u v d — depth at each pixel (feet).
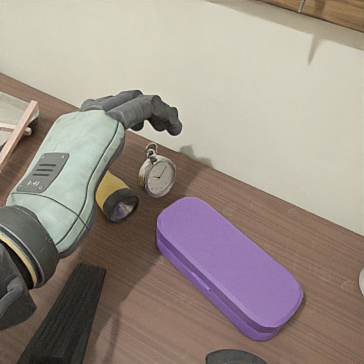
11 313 0.810
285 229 1.473
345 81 1.195
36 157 1.053
